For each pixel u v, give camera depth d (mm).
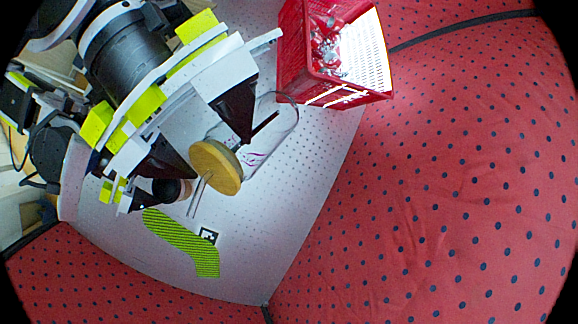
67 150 64
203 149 138
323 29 485
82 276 159
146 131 105
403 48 484
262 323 449
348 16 415
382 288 260
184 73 81
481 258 122
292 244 551
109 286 220
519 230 72
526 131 81
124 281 281
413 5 284
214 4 338
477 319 68
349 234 416
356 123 587
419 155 325
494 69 141
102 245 303
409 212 297
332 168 569
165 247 399
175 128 382
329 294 361
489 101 167
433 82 331
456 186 219
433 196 260
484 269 108
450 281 153
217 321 372
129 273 323
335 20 365
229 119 123
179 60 75
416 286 204
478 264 122
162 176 134
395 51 525
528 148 77
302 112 506
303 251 542
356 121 586
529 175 73
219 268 468
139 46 56
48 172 50
